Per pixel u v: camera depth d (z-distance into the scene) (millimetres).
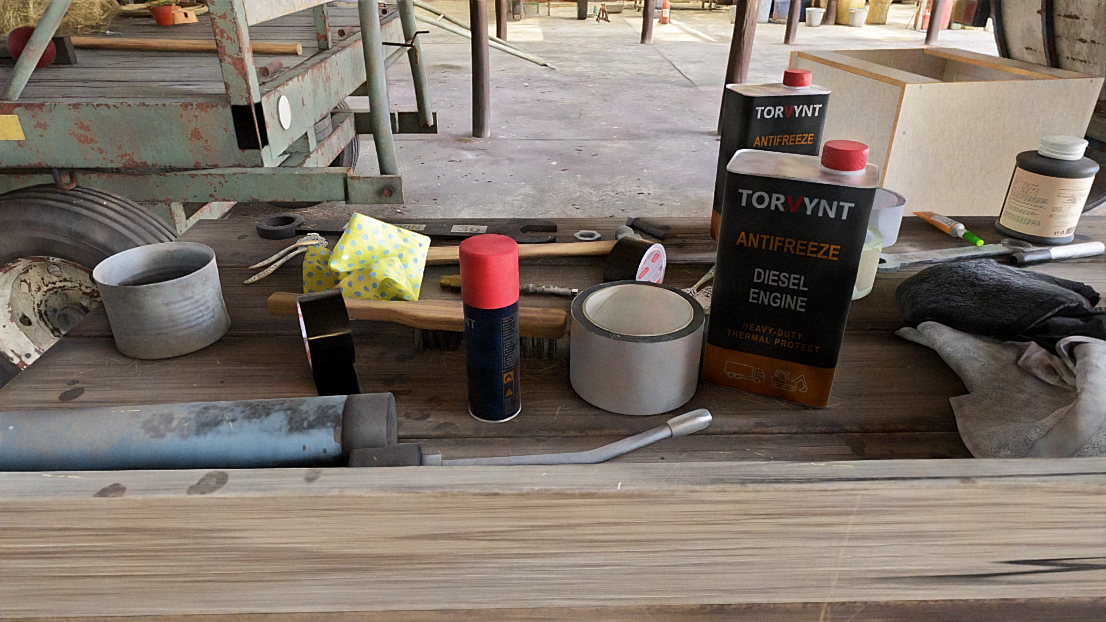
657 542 388
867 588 410
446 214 3446
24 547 376
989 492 378
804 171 532
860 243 519
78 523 369
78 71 1720
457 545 385
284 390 606
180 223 2213
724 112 847
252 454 476
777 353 579
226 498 364
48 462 464
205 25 2598
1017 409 550
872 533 389
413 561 389
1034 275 686
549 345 646
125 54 1964
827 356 563
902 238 922
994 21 2571
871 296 773
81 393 600
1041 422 495
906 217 992
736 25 4494
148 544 378
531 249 835
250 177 2118
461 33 6763
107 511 366
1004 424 533
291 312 676
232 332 694
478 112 4660
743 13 4438
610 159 4318
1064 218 887
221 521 372
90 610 400
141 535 375
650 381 559
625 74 7001
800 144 828
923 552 398
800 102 804
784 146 825
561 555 390
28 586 390
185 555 382
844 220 513
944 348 631
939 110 1863
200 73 1706
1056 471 384
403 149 4489
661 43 9072
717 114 5439
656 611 416
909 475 381
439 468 383
